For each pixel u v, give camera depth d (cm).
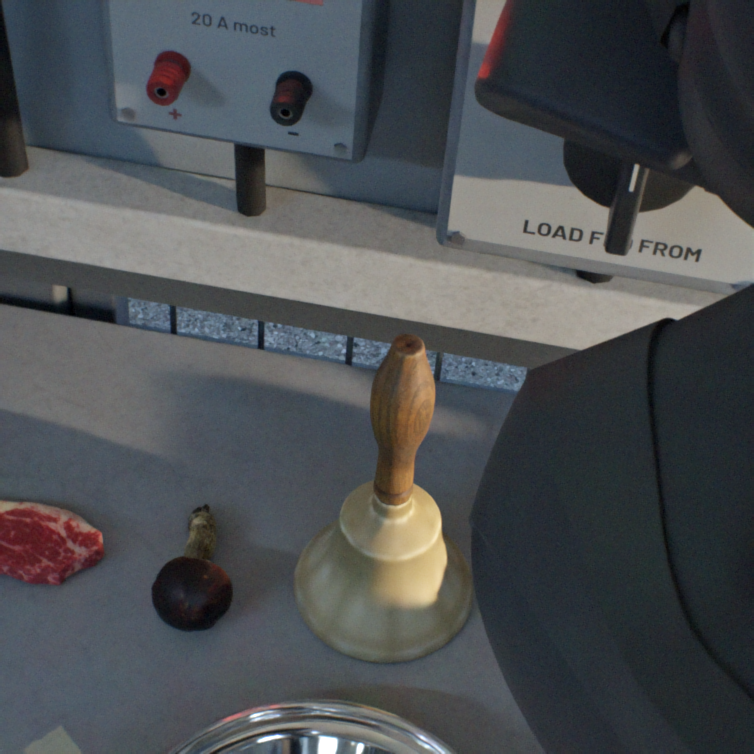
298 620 71.7
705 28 33.3
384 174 73.1
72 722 67.5
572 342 73.8
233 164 74.2
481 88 44.3
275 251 72.9
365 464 77.9
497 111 47.9
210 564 69.9
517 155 60.7
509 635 26.6
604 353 27.6
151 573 72.8
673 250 62.8
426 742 65.0
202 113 65.8
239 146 69.5
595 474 25.1
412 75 68.8
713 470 24.5
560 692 25.1
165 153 74.5
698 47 33.7
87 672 69.2
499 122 59.7
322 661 70.3
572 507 24.8
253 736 65.0
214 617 69.9
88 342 82.1
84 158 75.0
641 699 21.8
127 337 82.5
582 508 24.7
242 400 80.2
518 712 69.3
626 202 57.0
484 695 69.7
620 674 22.6
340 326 80.3
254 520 75.2
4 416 78.4
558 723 25.7
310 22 61.6
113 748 66.8
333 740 65.5
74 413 78.9
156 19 62.7
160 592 69.6
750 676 20.7
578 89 42.2
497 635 27.3
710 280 63.6
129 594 72.0
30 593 71.7
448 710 69.1
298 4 61.1
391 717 65.5
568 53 42.3
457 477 77.8
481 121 59.8
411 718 68.7
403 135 71.2
